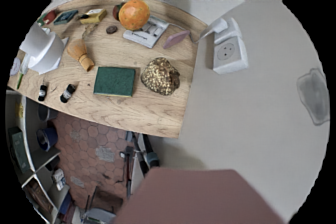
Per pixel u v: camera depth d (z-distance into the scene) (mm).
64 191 493
